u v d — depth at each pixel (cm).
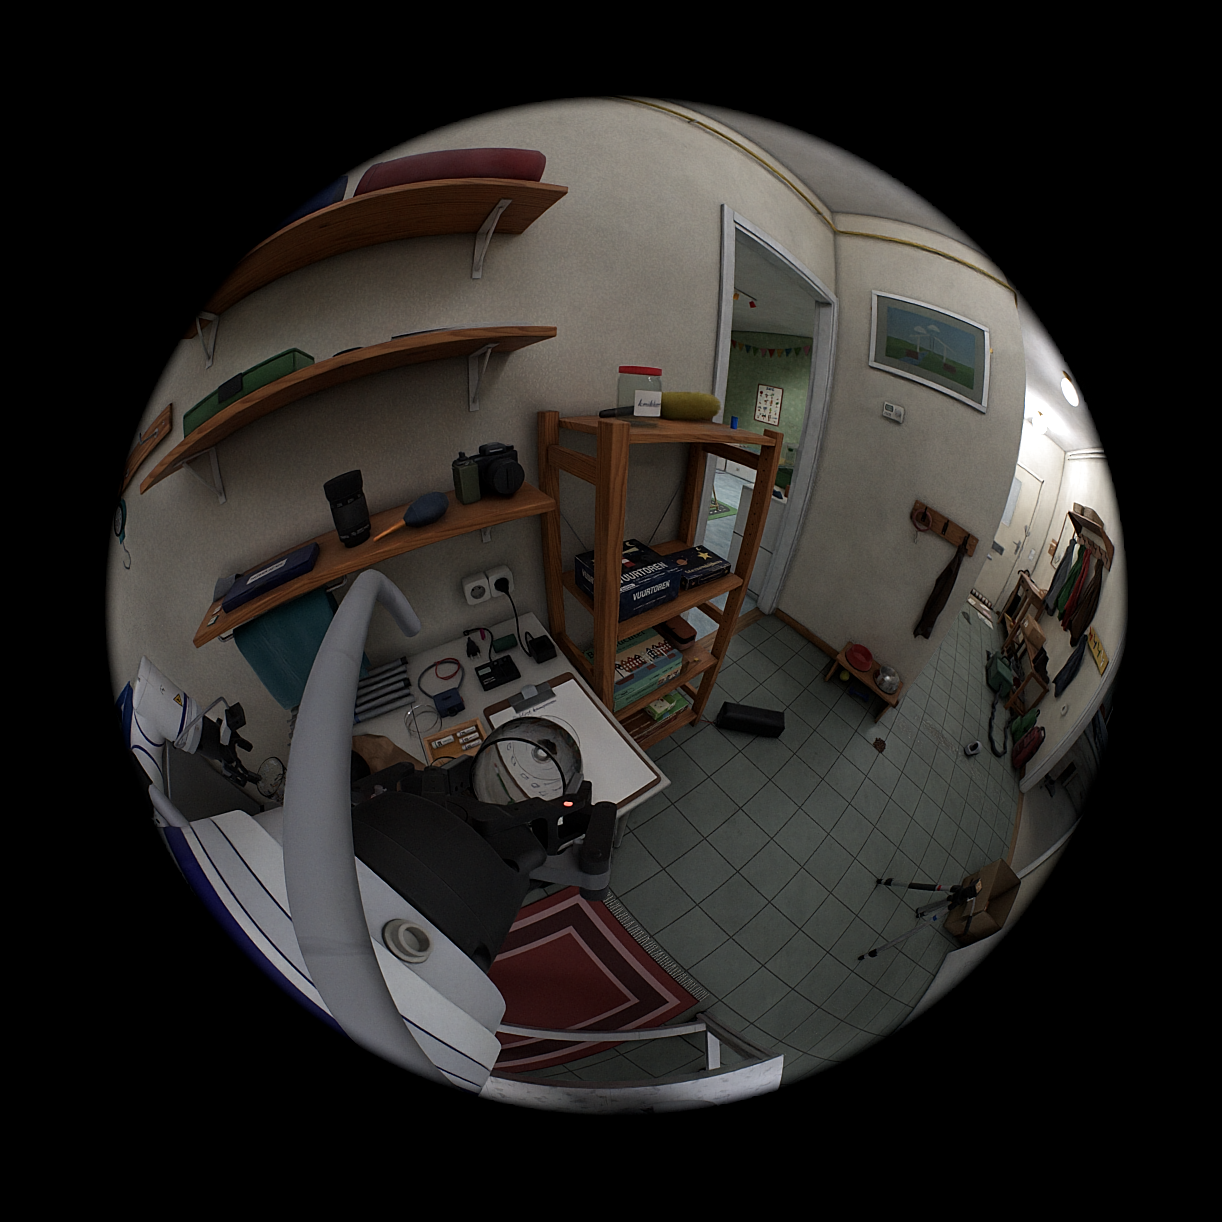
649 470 94.2
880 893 64.7
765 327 368.5
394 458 53.0
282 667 40.4
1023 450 130.6
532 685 71.3
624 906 80.2
